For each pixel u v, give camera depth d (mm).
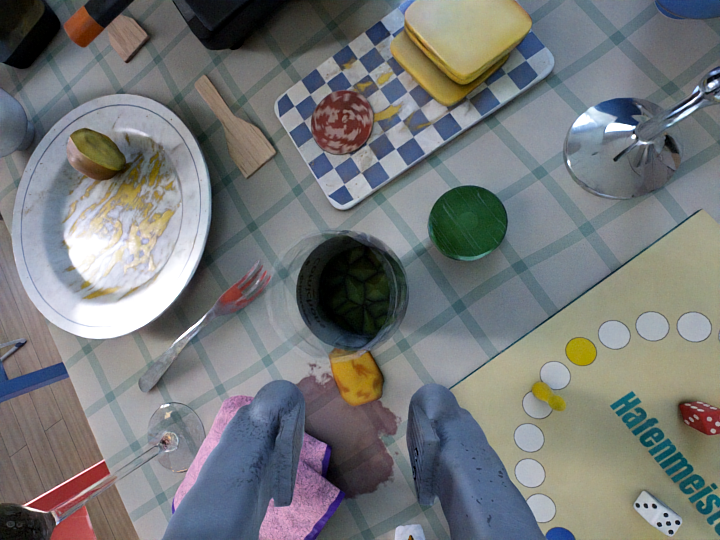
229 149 249
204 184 230
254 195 246
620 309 186
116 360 261
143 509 243
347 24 239
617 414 183
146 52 278
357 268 175
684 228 182
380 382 213
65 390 1201
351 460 217
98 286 262
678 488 174
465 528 92
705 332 176
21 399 1246
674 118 150
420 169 220
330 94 228
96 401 259
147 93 275
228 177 252
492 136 212
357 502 214
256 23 239
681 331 179
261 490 103
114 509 1121
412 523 206
